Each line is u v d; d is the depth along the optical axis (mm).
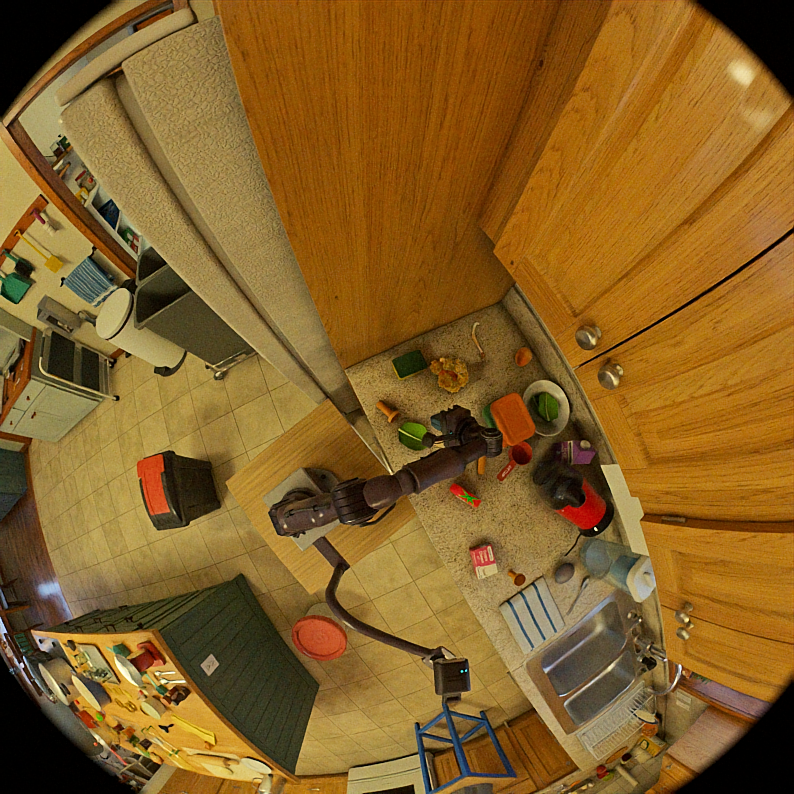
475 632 1390
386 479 428
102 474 1392
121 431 1512
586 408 761
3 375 558
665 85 64
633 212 184
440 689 296
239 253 318
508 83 184
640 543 444
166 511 1021
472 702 1199
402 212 357
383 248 418
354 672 1250
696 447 212
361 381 832
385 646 1332
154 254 1020
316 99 155
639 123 117
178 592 1261
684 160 102
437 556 1527
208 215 238
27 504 1041
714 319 151
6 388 602
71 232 640
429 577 1488
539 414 825
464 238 487
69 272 798
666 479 264
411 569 1495
